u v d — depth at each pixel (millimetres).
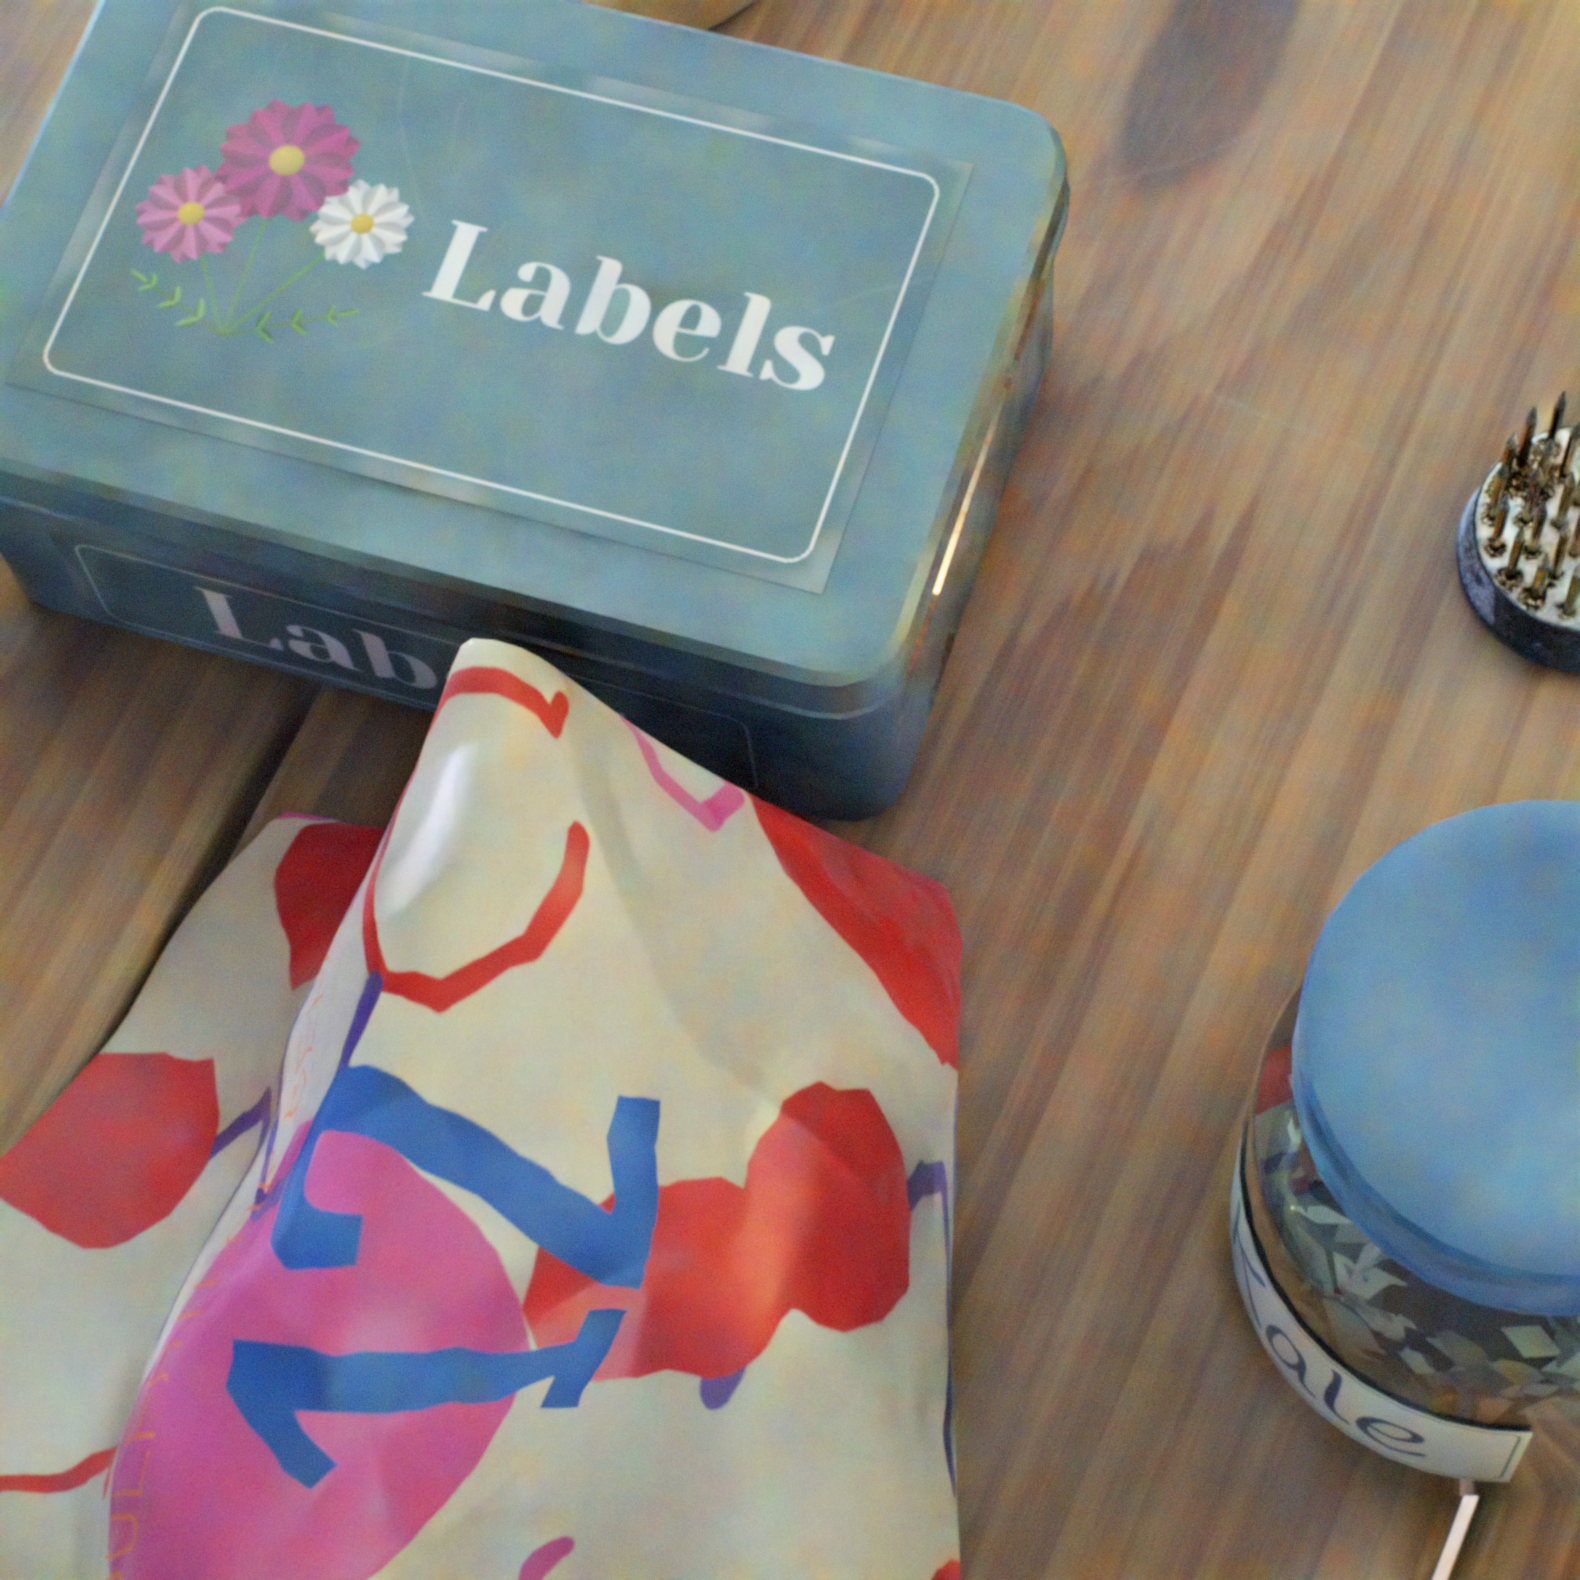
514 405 469
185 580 488
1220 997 485
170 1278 460
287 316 476
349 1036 413
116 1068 487
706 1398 420
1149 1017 484
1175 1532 457
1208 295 528
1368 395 520
